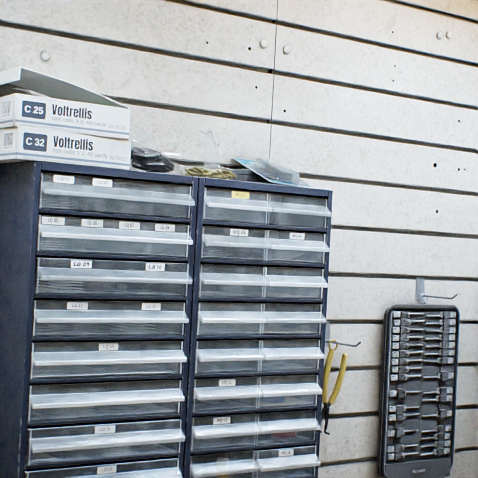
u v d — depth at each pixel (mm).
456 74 2371
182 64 1938
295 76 2110
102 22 1838
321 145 2141
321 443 2162
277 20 2068
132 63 1876
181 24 1935
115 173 1692
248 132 2031
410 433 2284
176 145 1935
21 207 1641
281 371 1906
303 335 1934
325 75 2143
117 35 1856
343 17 2167
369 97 2216
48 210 1625
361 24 2197
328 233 1962
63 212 1640
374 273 2239
